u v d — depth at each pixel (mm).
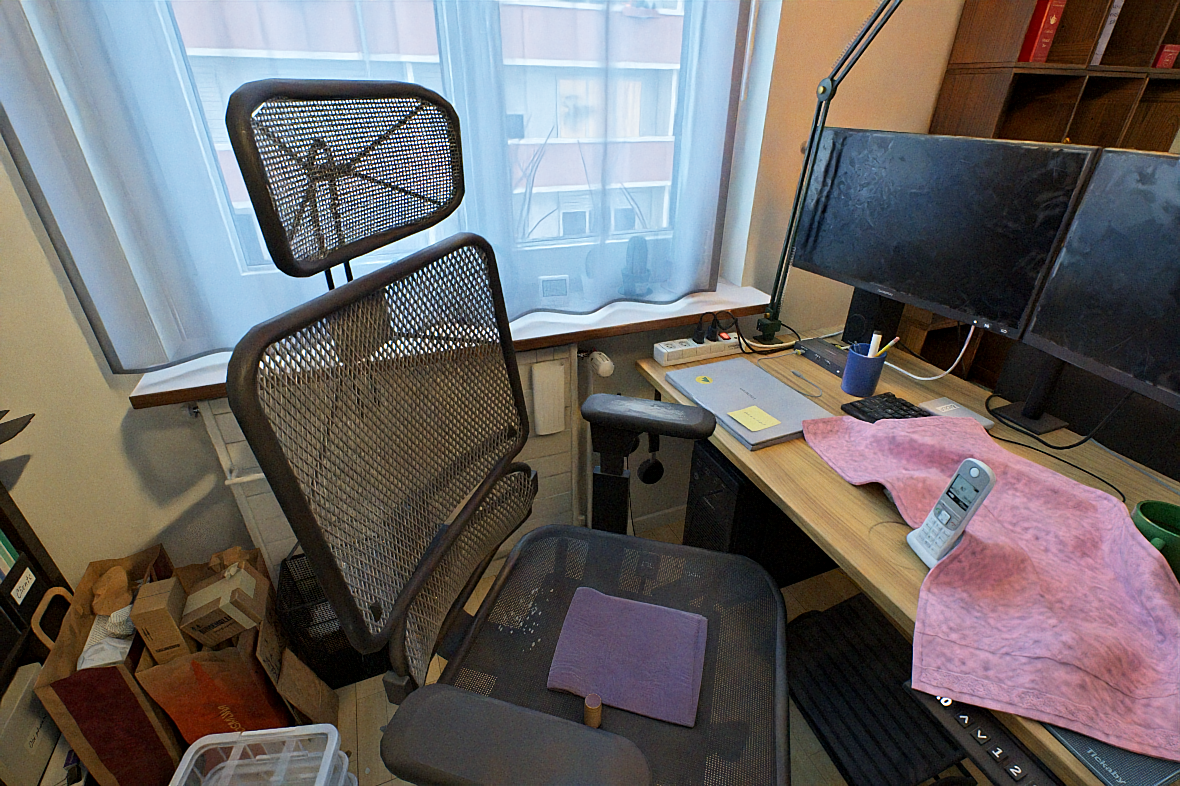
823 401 1188
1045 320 938
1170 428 1271
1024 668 617
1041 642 627
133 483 1182
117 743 1053
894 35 1389
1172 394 779
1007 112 1620
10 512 1068
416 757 476
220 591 1058
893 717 1207
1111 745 564
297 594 1337
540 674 825
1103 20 1373
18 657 1024
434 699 521
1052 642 623
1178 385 771
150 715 1052
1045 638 631
